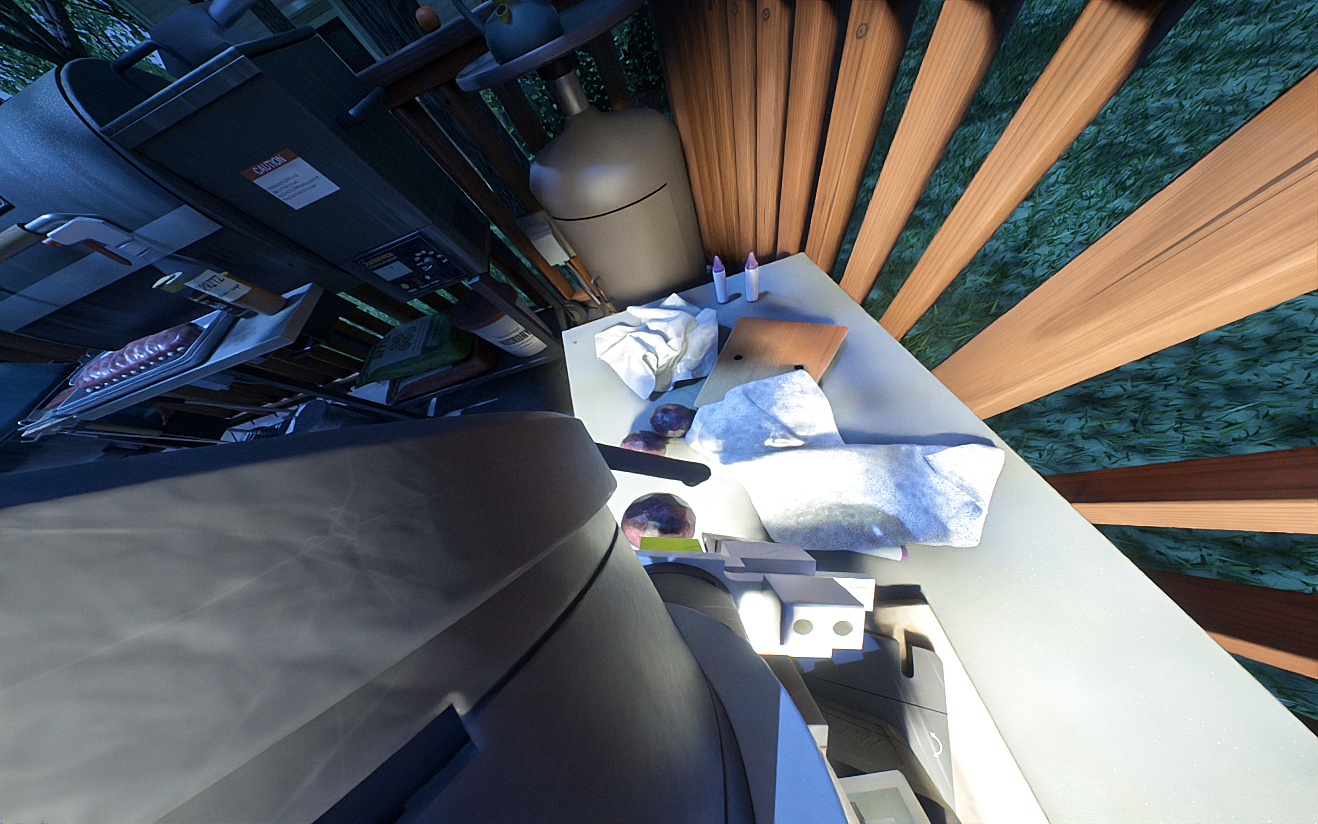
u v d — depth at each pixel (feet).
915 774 0.540
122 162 1.632
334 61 1.986
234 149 1.685
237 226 1.927
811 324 1.177
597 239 2.590
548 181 2.255
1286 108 0.448
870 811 0.481
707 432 0.976
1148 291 0.651
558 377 4.683
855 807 0.431
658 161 2.162
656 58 12.296
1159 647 0.672
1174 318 0.636
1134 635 0.689
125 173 1.661
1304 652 0.691
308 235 2.153
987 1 0.732
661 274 3.003
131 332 2.503
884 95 1.220
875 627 0.779
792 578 0.393
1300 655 0.692
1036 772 0.638
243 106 1.547
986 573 0.804
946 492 0.892
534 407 4.513
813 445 1.021
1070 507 0.822
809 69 1.320
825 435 1.032
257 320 2.218
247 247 2.052
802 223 2.087
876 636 0.748
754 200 2.579
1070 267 0.753
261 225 2.046
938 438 0.988
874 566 0.875
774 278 1.532
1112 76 0.639
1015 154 0.787
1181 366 4.139
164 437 3.301
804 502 0.950
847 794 0.495
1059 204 5.927
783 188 1.858
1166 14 0.566
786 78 1.619
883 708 0.688
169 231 1.877
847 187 1.525
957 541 0.827
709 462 1.160
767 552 0.493
